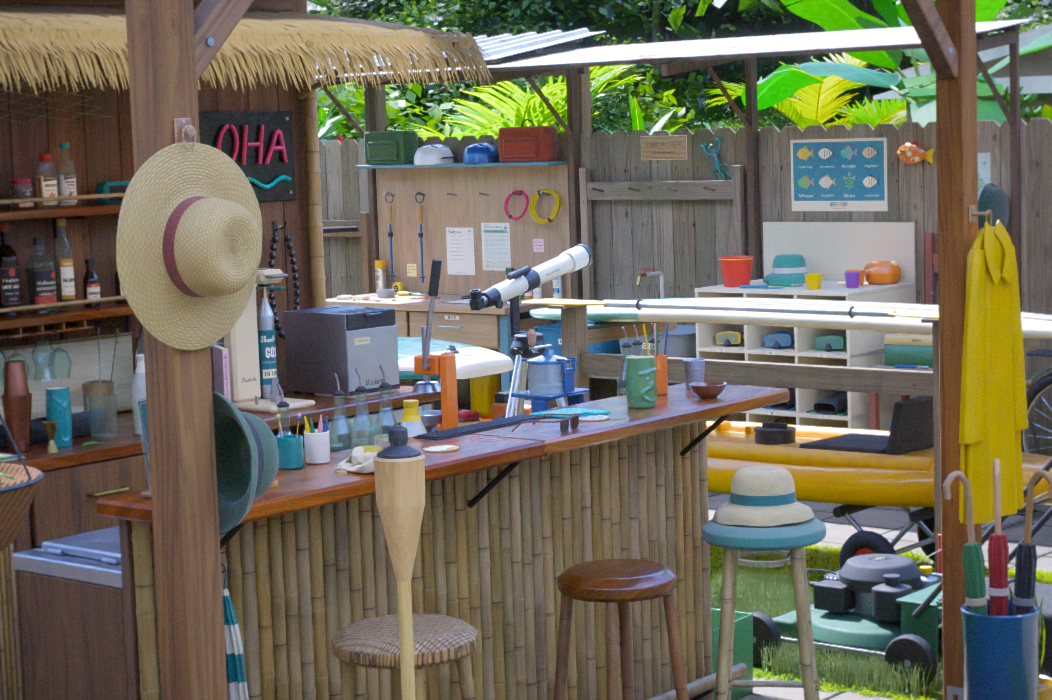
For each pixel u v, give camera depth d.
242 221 3.772
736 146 11.145
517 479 5.654
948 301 6.177
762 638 7.080
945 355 6.202
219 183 3.872
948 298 6.176
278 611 4.998
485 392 12.138
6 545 2.974
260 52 6.543
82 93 7.054
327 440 5.071
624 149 11.620
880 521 9.564
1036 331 7.680
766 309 8.145
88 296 6.979
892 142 10.543
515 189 12.106
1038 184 10.059
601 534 5.957
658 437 6.148
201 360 3.889
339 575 5.160
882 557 7.157
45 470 6.254
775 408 10.429
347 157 12.995
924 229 10.489
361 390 5.393
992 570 5.922
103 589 4.760
